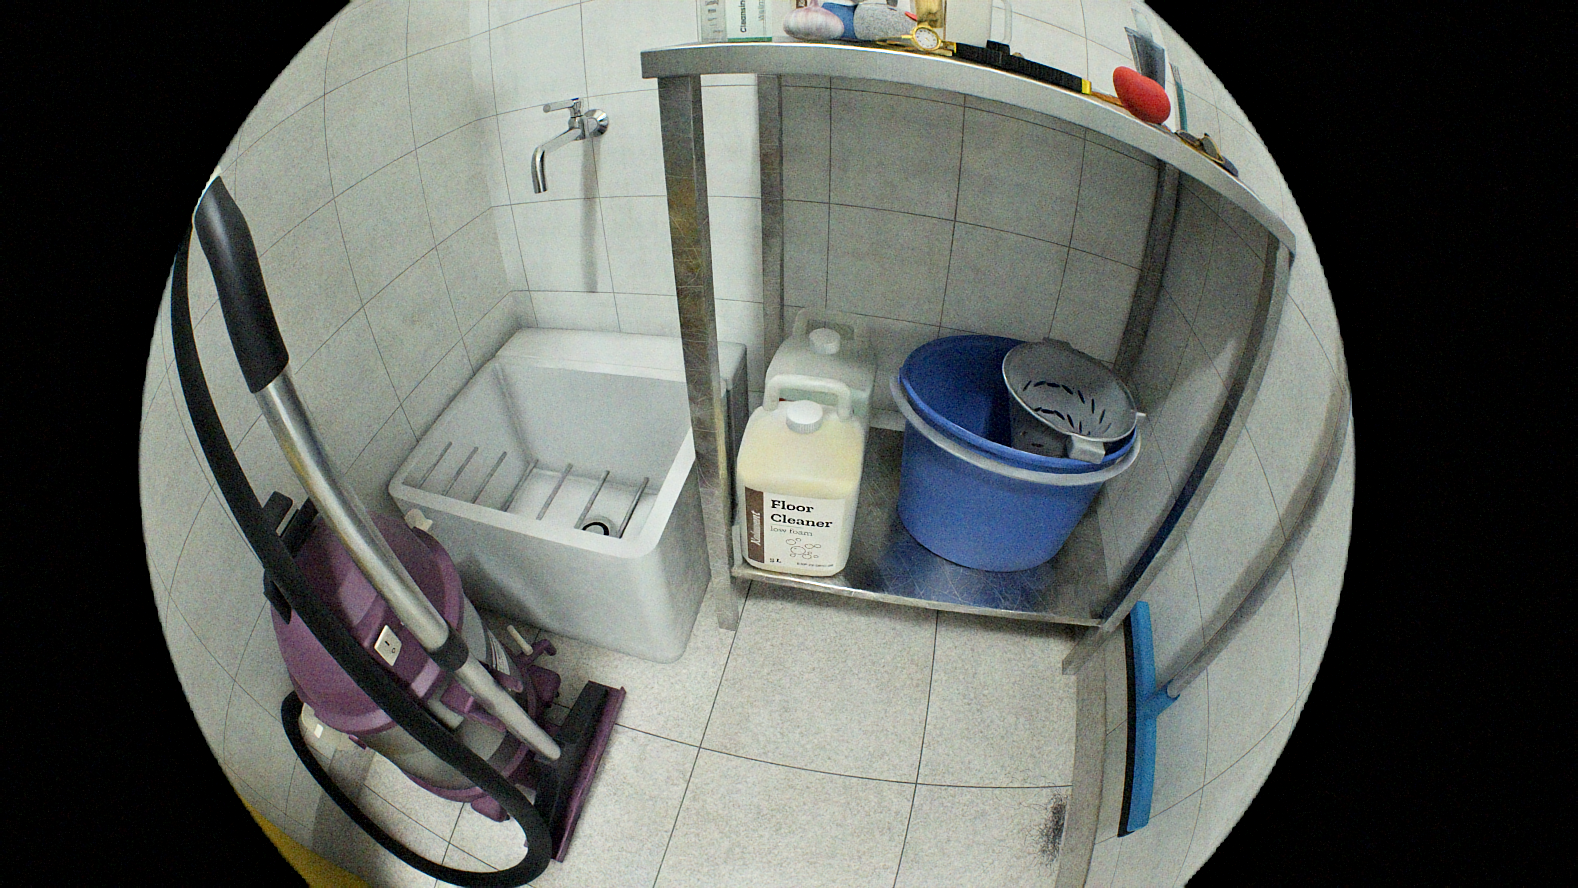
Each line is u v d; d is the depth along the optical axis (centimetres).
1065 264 78.5
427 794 72.9
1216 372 53.1
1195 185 51.0
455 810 71.7
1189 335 61.2
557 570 79.8
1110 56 48.4
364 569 36.0
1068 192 69.8
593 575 77.7
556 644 97.4
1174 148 28.7
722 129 78.8
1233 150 33.8
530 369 104.4
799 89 71.3
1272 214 25.2
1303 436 30.4
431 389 92.3
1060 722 80.6
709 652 96.5
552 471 123.9
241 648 47.1
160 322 23.2
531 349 107.9
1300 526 26.7
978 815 71.0
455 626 56.3
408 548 56.0
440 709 54.5
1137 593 68.0
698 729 86.1
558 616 91.9
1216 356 52.9
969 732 82.3
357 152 57.4
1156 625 62.3
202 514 41.0
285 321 54.6
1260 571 37.6
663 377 98.7
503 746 67.7
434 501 79.5
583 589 81.7
